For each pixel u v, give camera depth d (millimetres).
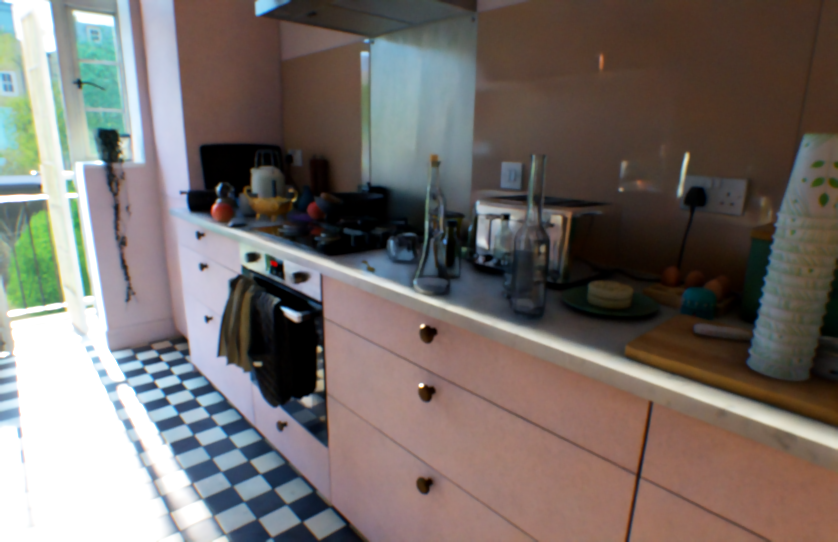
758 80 1060
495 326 909
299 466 1760
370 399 1319
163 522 1583
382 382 1262
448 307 1008
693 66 1153
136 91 2717
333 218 2066
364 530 1472
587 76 1357
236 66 2474
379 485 1360
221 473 1835
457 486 1104
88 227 2761
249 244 1709
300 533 1560
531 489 937
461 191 1792
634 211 1322
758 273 923
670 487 725
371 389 1307
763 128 1069
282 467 1884
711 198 1165
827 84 972
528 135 1535
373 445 1348
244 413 2116
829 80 969
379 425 1307
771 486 621
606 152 1354
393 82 1971
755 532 644
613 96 1311
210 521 1596
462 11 1614
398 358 1192
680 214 1234
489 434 999
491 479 1016
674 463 715
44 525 1546
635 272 1338
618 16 1264
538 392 886
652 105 1240
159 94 2585
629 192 1324
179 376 2591
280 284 1661
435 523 1191
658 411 721
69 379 2516
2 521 1554
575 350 806
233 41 2437
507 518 999
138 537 1517
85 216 2785
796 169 631
